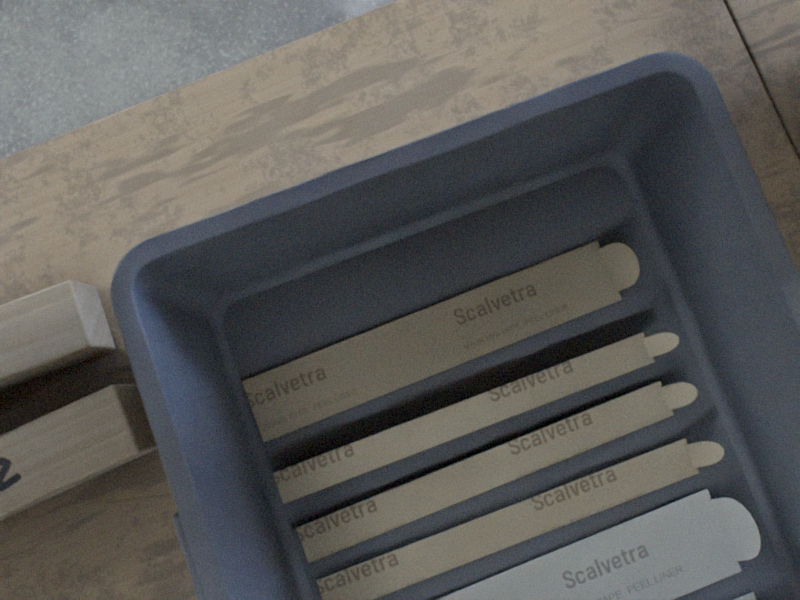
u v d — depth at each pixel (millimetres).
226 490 389
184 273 400
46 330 426
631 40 481
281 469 447
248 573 378
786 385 384
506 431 448
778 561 438
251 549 392
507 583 436
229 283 443
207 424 396
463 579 439
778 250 363
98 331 443
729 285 403
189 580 445
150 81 784
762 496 440
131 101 782
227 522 376
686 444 443
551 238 461
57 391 459
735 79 477
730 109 475
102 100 783
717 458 432
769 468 426
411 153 371
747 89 476
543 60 480
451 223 463
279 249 419
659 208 447
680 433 447
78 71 787
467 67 480
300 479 435
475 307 455
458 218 464
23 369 423
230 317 458
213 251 385
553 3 484
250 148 475
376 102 478
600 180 465
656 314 455
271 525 432
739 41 480
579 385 440
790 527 426
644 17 482
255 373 454
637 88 384
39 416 458
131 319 363
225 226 368
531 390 440
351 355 453
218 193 472
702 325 444
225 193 472
